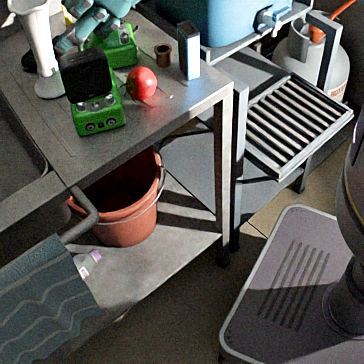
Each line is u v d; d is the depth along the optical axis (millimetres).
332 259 1206
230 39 1066
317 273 1167
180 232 1240
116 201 1281
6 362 556
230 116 947
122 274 1103
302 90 1341
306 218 1308
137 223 1094
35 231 691
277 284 1129
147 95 797
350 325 1002
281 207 1649
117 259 1136
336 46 1253
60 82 793
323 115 1272
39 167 813
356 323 979
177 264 1158
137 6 1116
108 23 797
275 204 1656
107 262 1123
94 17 774
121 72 870
